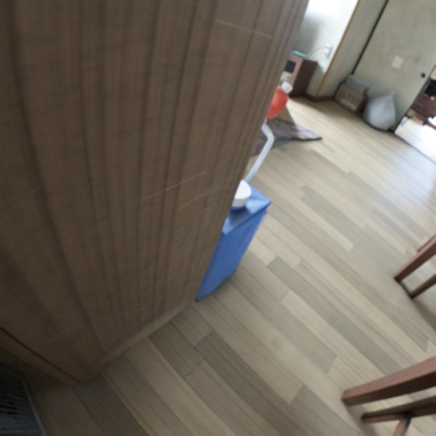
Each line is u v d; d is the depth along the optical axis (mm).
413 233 1269
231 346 646
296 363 648
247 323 702
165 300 460
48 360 274
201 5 129
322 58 2178
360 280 919
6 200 122
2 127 97
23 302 182
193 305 702
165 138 192
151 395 516
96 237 207
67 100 116
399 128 3120
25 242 151
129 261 274
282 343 682
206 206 327
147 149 186
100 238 212
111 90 131
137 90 144
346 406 581
